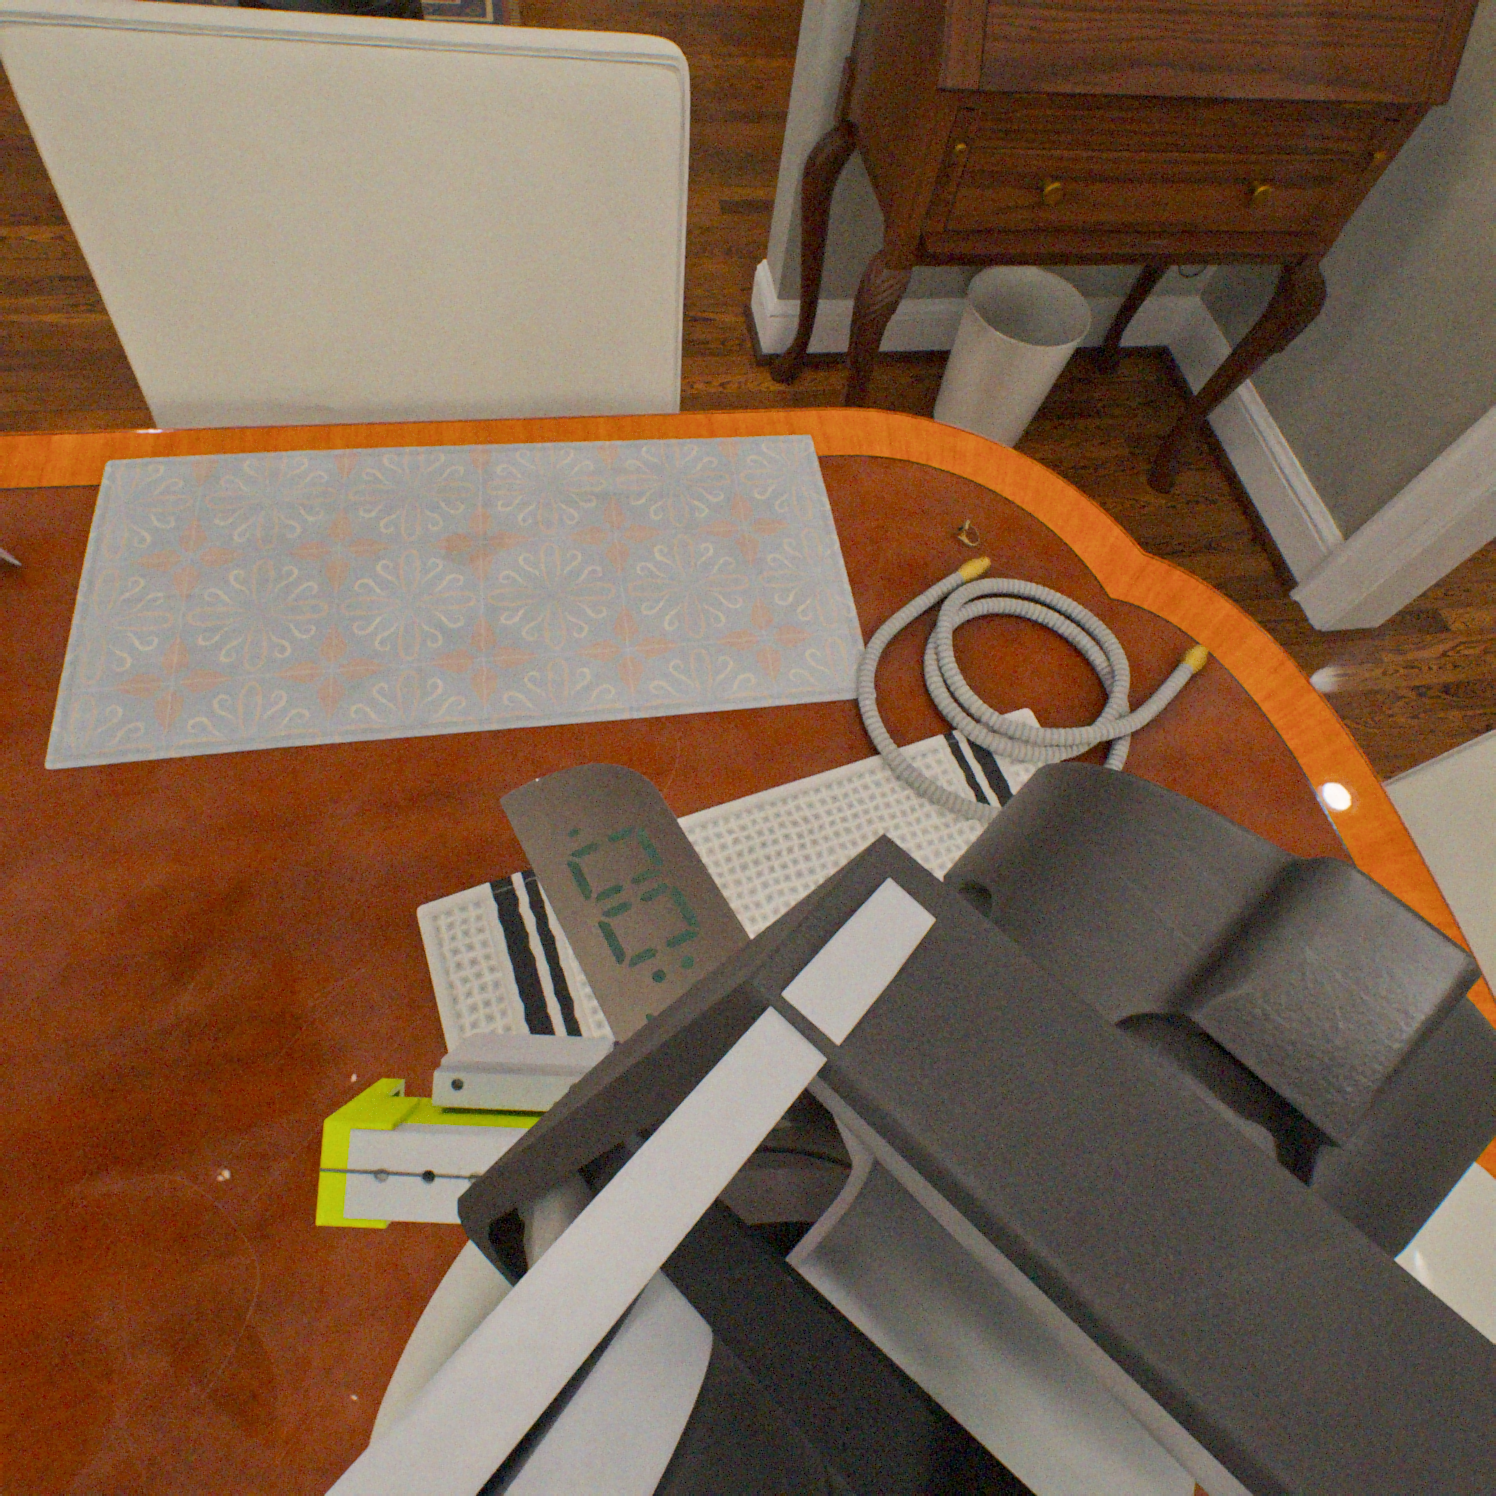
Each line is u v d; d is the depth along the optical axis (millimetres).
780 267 1771
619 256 696
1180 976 83
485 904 547
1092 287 1913
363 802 572
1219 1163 52
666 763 608
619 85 618
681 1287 82
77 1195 458
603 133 636
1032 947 92
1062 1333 63
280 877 544
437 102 612
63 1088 480
